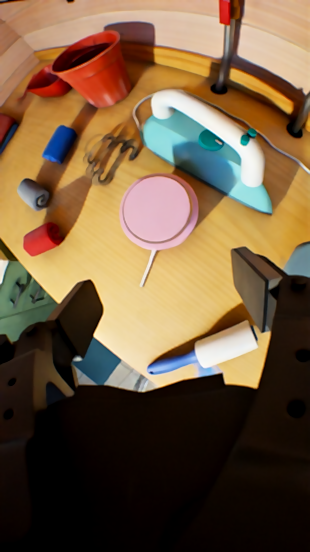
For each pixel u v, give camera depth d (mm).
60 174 392
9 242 440
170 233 248
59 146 343
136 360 380
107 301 384
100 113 363
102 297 386
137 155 352
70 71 209
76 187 385
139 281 367
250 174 227
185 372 360
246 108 294
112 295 381
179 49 256
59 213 397
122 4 132
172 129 261
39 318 1045
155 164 346
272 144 288
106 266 380
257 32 122
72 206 389
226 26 125
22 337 55
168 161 334
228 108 303
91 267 387
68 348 67
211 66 259
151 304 366
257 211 310
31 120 412
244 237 322
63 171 390
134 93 342
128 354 383
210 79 301
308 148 274
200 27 165
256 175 225
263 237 315
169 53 267
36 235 352
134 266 368
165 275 356
